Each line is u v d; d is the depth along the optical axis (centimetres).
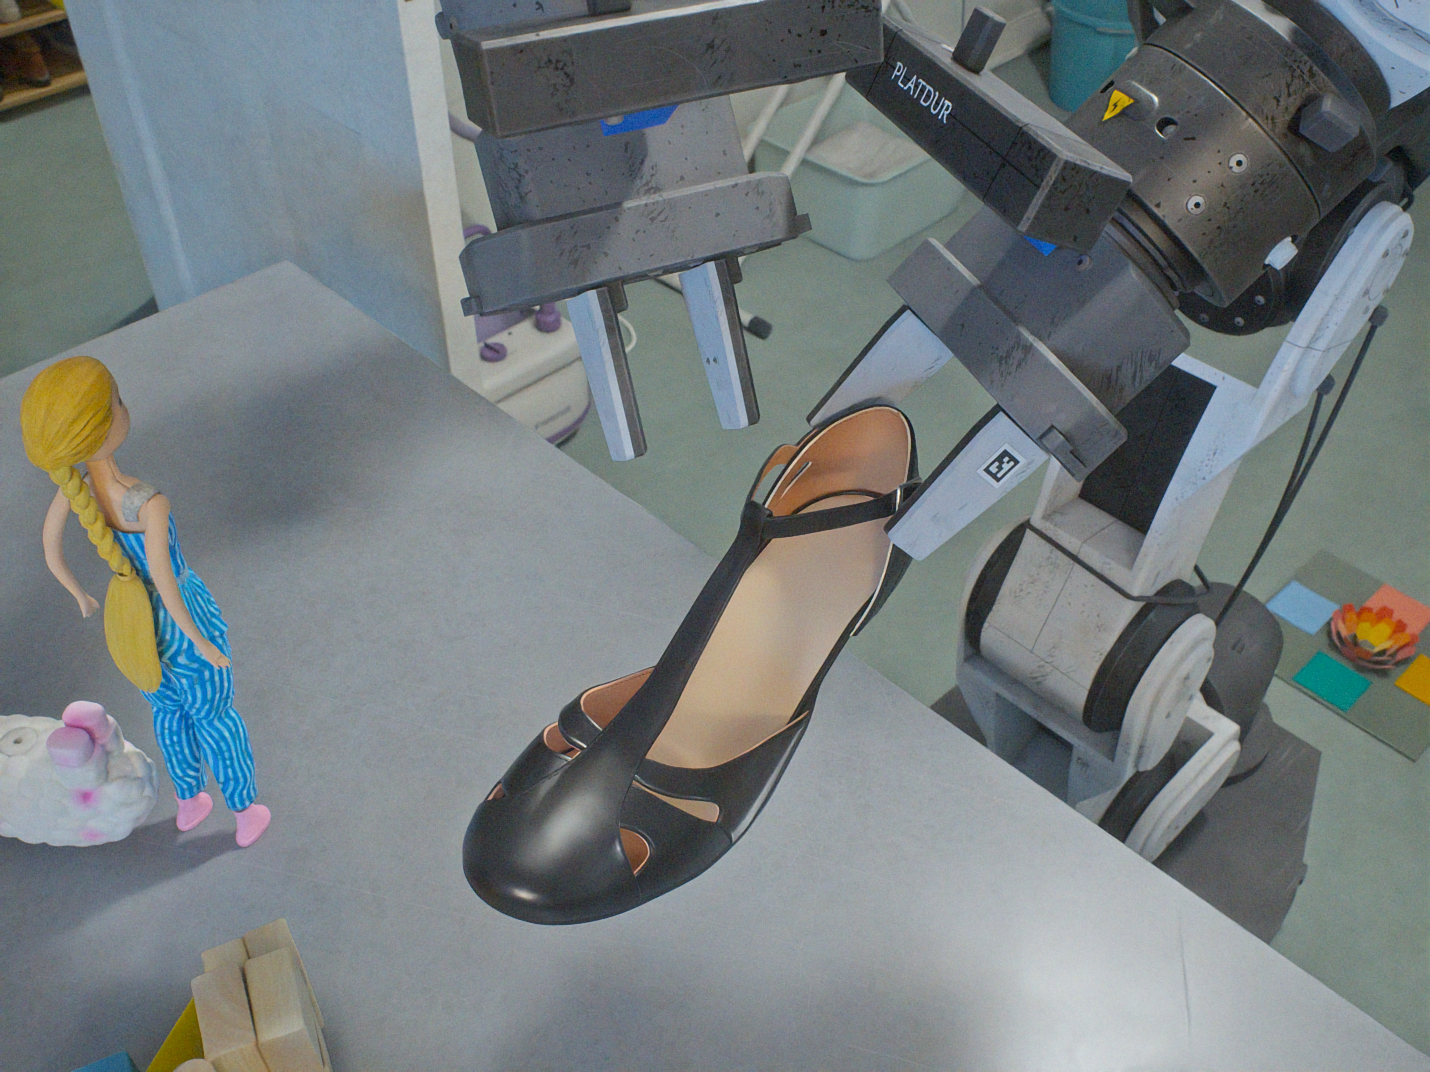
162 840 68.7
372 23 121.7
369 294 152.6
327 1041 60.7
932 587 199.3
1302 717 181.1
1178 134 42.2
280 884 66.9
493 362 207.1
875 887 67.2
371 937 64.7
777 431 227.3
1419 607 196.0
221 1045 52.1
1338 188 43.3
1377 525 211.1
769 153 269.1
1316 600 197.0
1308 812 148.7
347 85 130.5
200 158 168.7
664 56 36.7
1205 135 41.9
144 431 94.4
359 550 85.4
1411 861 163.7
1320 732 179.1
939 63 41.5
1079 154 37.1
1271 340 250.4
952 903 66.6
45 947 64.0
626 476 217.9
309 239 157.0
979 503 47.4
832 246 271.3
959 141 40.2
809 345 246.9
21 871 67.1
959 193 281.6
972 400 234.7
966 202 289.0
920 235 278.0
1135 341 44.4
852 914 66.0
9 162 299.1
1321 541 208.0
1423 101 73.6
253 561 84.5
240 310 106.3
